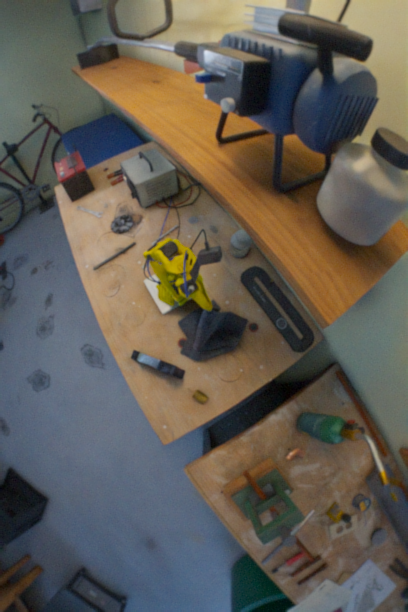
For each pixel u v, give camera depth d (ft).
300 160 1.066
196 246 2.781
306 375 3.300
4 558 2.735
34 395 4.769
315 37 0.301
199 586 3.003
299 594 1.248
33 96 3.933
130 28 1.817
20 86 3.457
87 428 4.561
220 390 2.198
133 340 2.377
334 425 1.466
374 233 0.700
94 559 3.189
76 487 3.974
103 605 2.224
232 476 1.926
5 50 2.424
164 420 2.088
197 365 2.288
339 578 1.275
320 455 1.964
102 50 2.001
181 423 2.079
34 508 3.139
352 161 1.083
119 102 1.410
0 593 1.682
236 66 0.501
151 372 2.260
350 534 1.533
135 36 1.068
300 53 0.421
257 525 1.160
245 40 0.496
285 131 0.704
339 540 1.520
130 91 1.510
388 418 1.795
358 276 0.808
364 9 0.395
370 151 0.560
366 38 0.234
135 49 2.122
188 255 1.610
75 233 2.901
